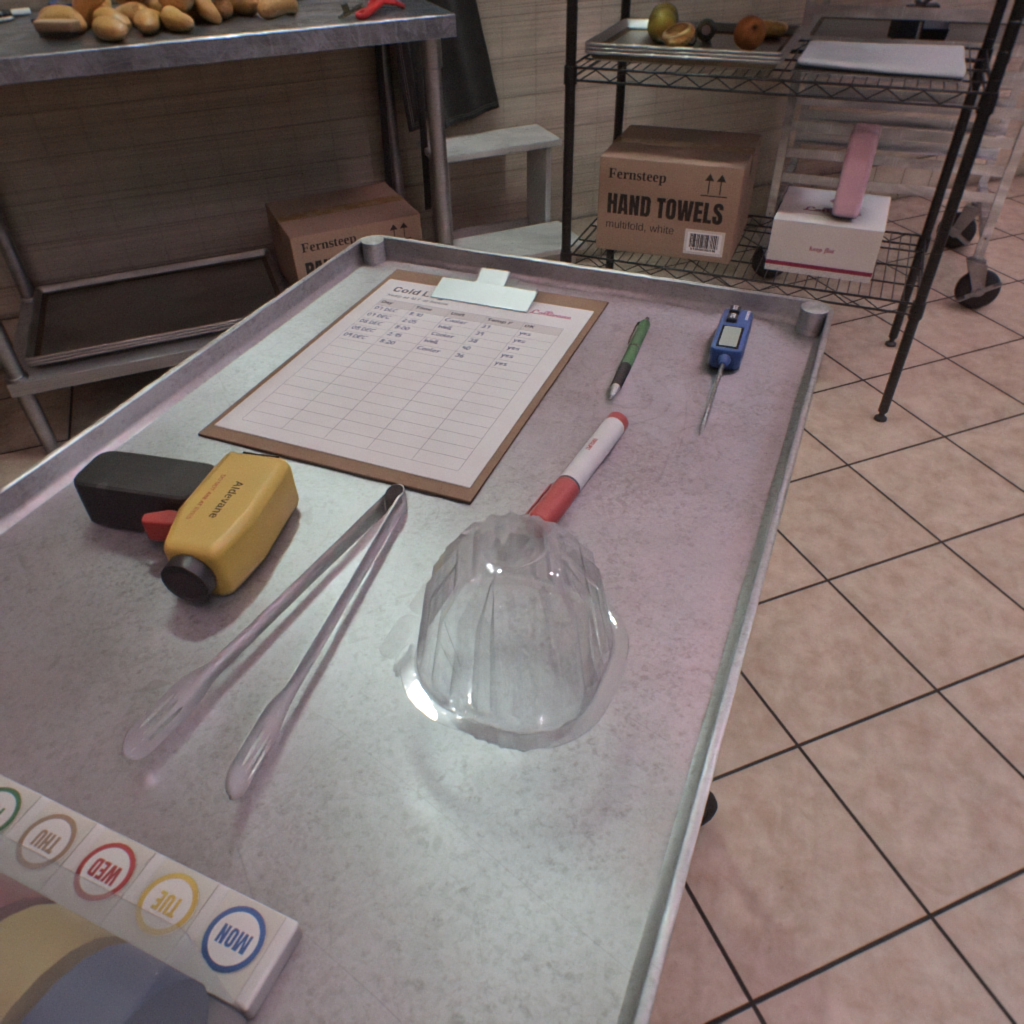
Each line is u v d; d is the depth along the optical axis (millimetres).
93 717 409
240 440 591
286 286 2284
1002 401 2118
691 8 2514
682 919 1134
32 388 1925
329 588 475
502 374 651
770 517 506
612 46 1829
